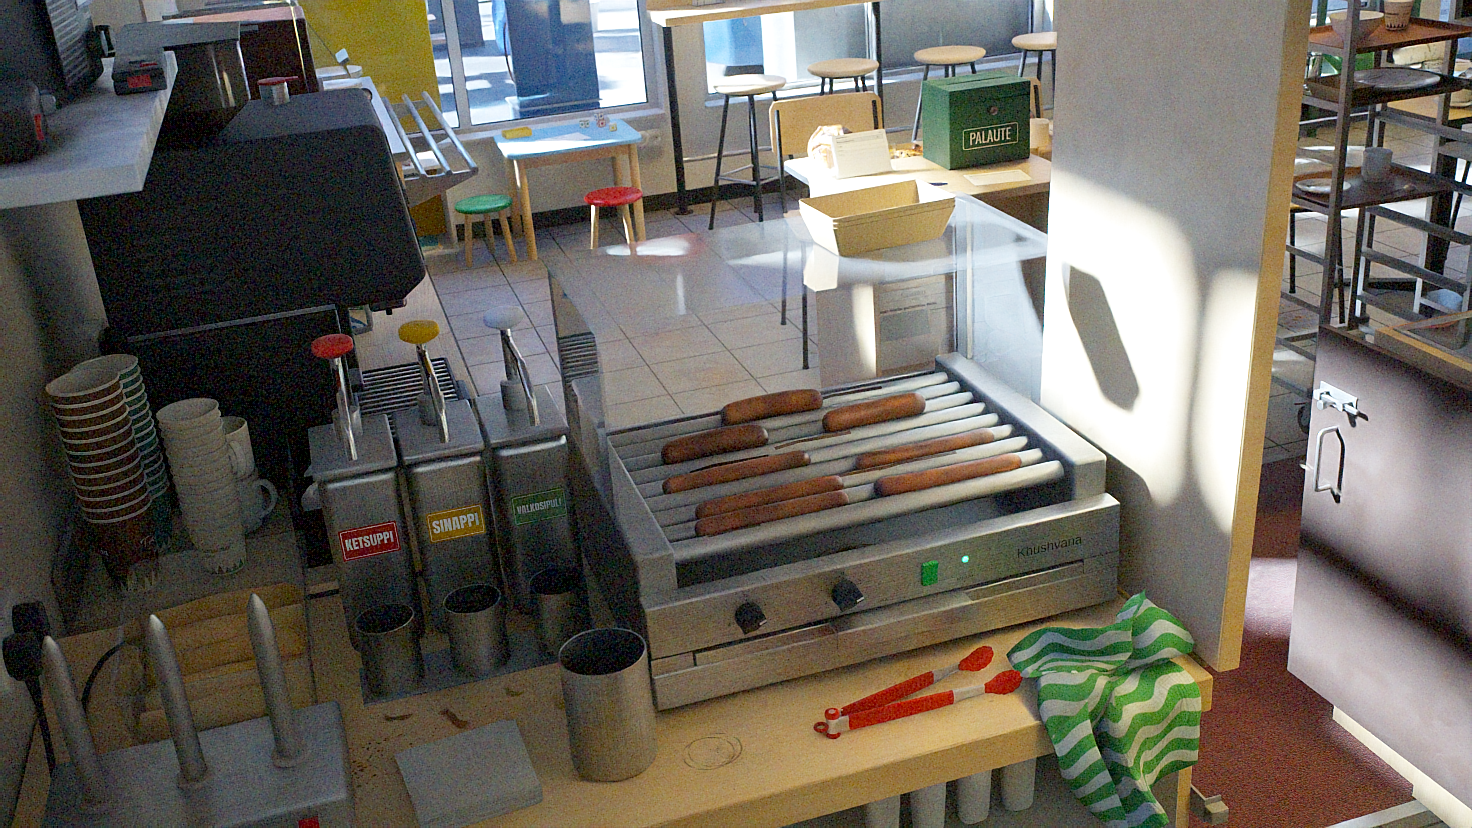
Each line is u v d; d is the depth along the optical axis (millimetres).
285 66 3094
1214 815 1611
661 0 6567
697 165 6949
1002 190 3508
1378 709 2690
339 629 1779
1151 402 1601
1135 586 1696
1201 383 1503
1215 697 3049
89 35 1366
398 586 1698
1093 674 1515
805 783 1440
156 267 2019
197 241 2025
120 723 1625
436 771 1457
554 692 1619
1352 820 2668
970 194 3486
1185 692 1539
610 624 1744
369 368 2675
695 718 1554
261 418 2144
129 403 1955
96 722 1630
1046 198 3730
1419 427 2447
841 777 1449
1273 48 1313
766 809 1435
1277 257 1383
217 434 1905
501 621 1656
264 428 2151
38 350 2055
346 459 1645
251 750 1431
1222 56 1386
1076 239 1705
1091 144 1640
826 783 1446
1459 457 2375
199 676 1592
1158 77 1493
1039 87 5136
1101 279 1664
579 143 6252
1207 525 1532
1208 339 1479
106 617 1893
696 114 6857
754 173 6679
